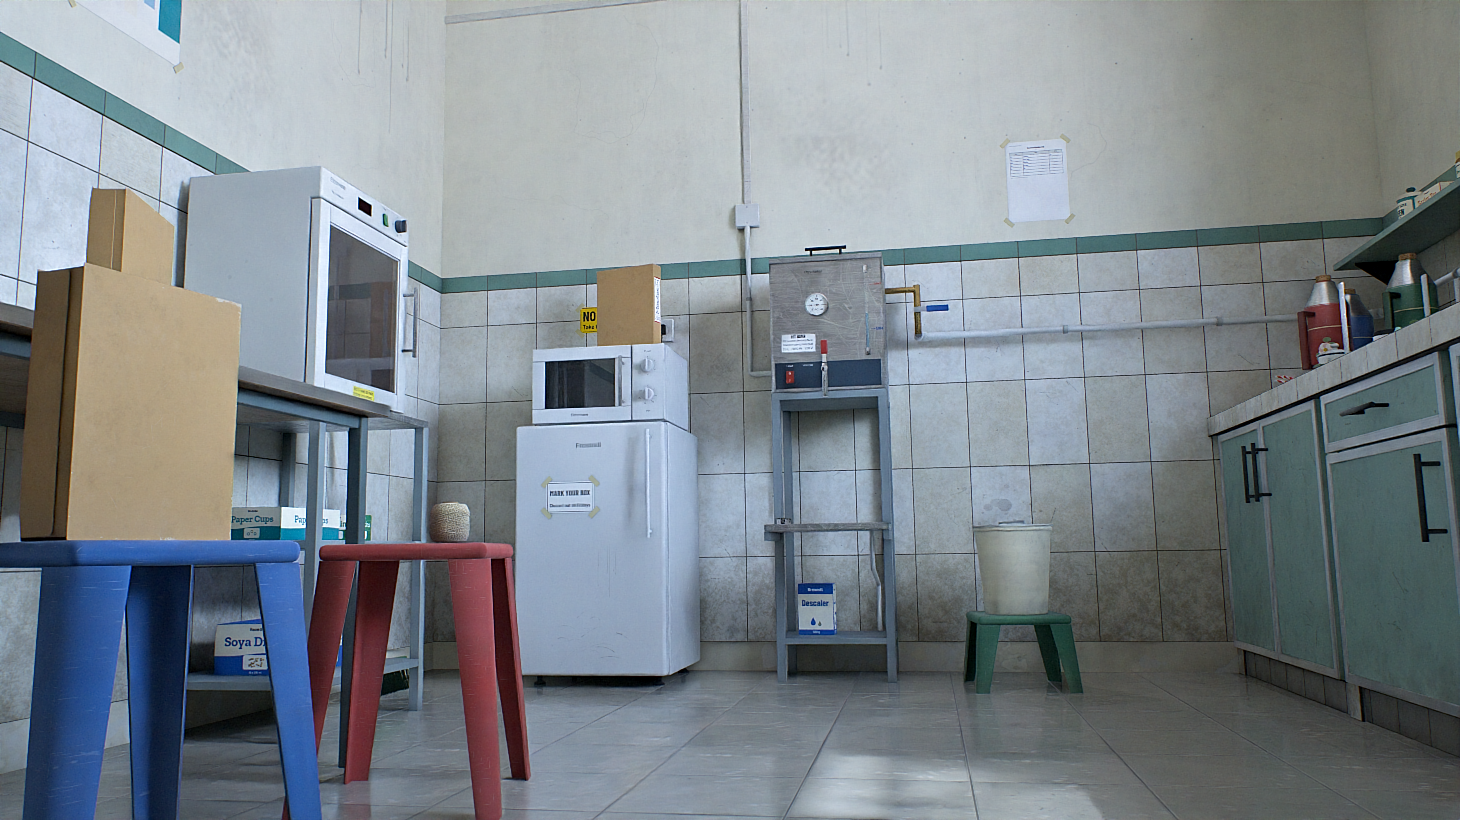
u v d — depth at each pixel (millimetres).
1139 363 3709
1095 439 3704
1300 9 3769
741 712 2825
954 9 3998
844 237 3964
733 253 4034
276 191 2674
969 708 2834
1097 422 3710
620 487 3434
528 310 4148
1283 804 1738
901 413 3836
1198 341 3683
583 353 3620
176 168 2729
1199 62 3809
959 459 3779
